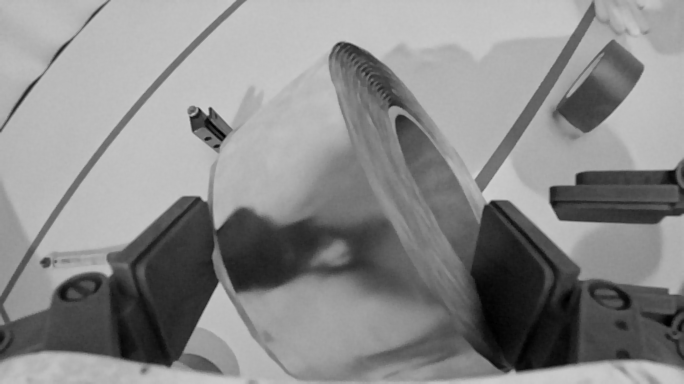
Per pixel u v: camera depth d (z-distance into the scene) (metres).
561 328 0.055
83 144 0.474
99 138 0.472
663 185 0.071
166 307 0.069
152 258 0.064
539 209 0.379
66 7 0.497
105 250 0.424
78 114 0.491
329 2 0.484
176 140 0.452
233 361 0.372
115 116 0.478
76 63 0.524
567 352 0.054
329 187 0.076
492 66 0.431
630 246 0.352
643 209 0.075
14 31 0.441
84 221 0.439
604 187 0.083
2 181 0.483
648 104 0.393
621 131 0.389
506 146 0.402
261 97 0.453
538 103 0.411
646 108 0.392
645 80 0.403
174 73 0.483
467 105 0.420
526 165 0.393
